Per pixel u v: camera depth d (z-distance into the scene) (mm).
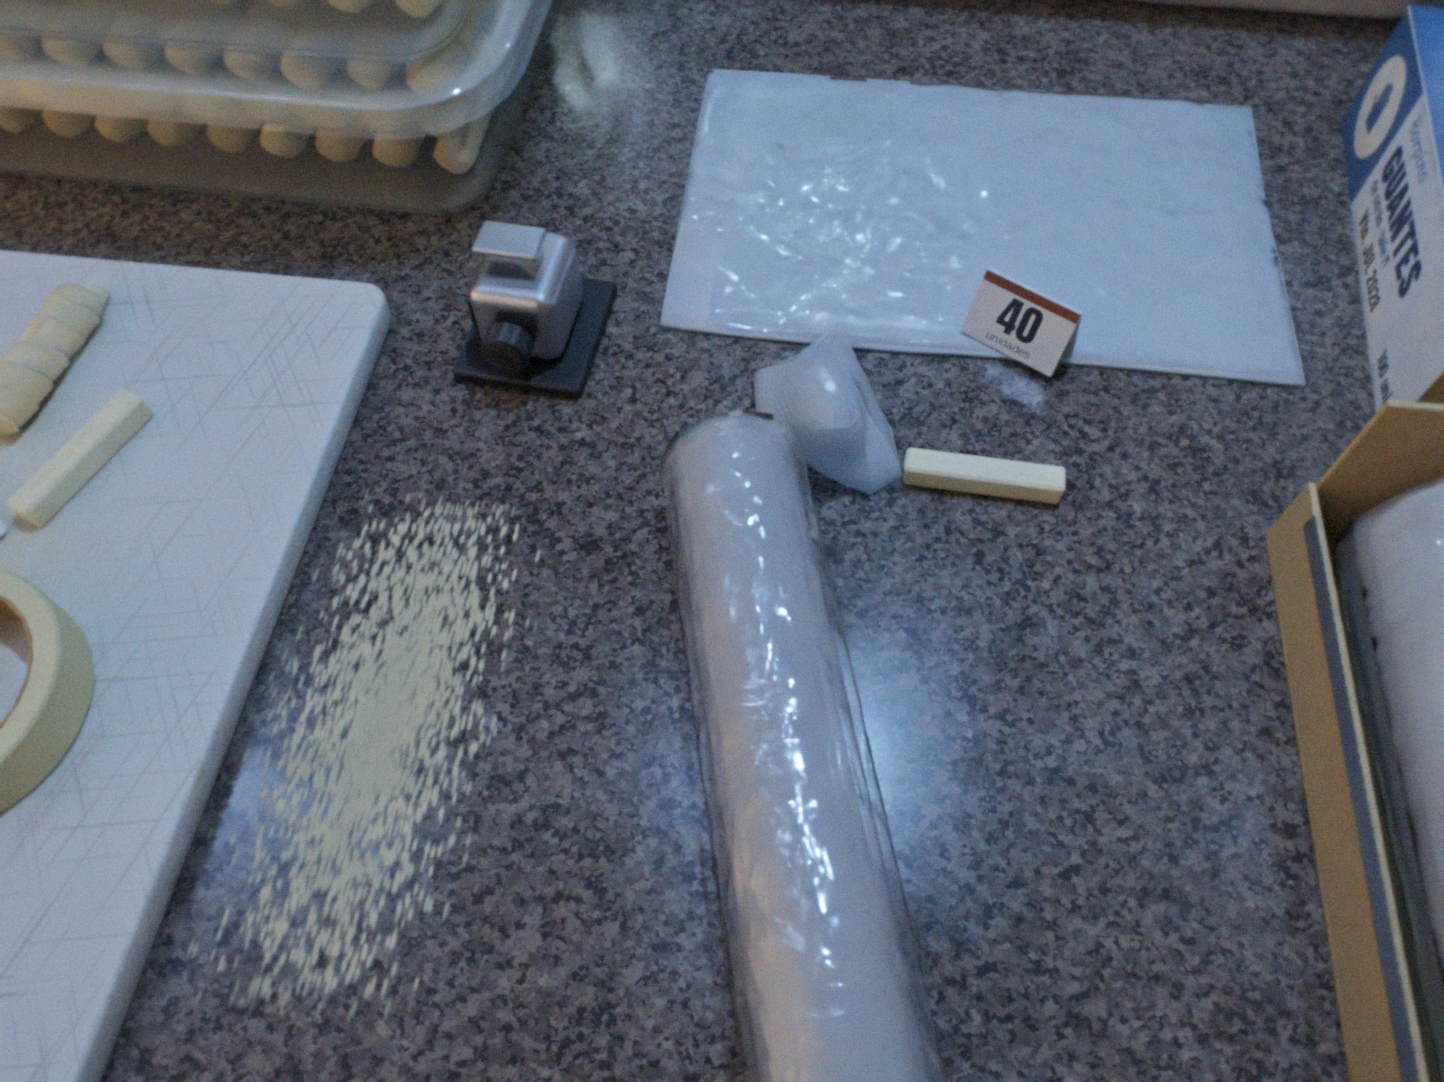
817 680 397
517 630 409
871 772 378
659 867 362
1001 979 342
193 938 352
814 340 478
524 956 348
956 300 489
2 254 497
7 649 391
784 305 489
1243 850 362
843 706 391
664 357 478
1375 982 317
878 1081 328
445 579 421
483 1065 331
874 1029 335
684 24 606
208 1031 338
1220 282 493
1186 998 338
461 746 385
